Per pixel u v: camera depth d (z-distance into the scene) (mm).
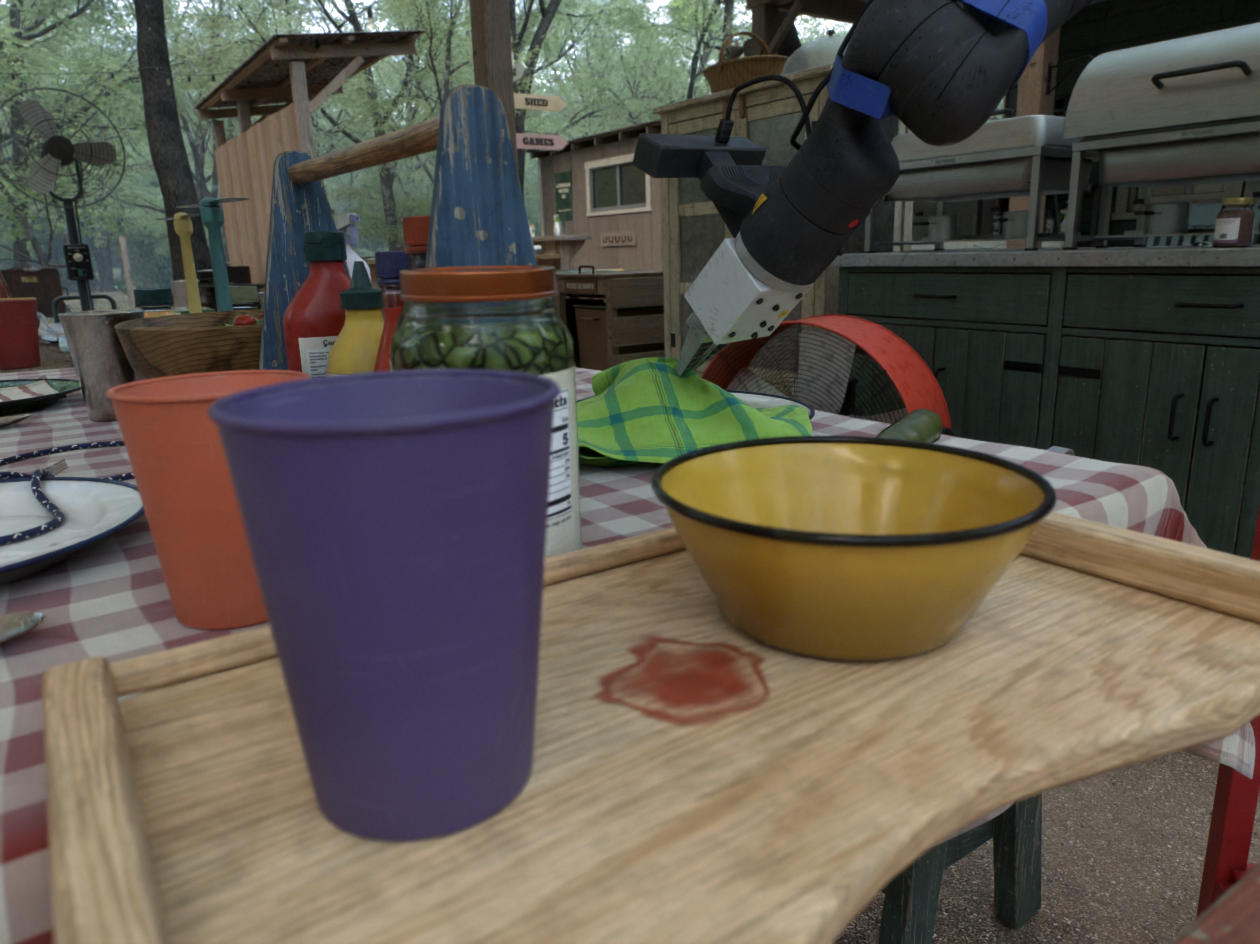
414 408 283
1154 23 5932
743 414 751
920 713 296
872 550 290
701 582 417
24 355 1570
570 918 209
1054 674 321
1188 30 5772
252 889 222
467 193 496
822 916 210
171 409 393
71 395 1226
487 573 222
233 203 8491
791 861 227
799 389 2260
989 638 351
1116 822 1427
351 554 207
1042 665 328
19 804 294
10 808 292
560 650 350
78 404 1145
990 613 374
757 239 658
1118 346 2117
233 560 422
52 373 1480
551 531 437
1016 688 311
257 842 240
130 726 301
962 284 2441
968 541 290
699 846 233
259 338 837
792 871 223
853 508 428
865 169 595
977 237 2752
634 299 4189
